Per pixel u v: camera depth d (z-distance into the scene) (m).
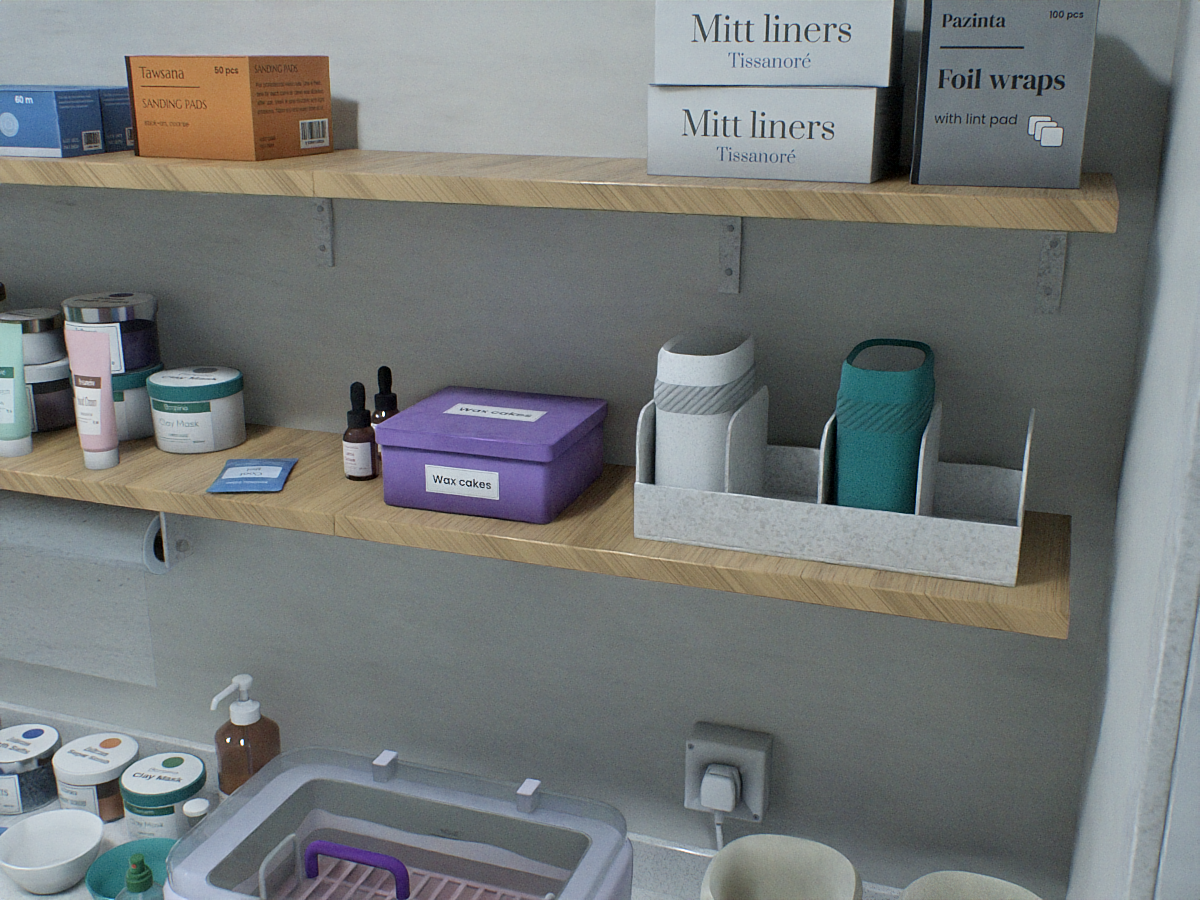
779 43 0.964
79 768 1.503
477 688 1.423
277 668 1.513
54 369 1.373
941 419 1.167
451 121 1.247
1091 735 1.132
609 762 1.391
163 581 1.535
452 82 1.236
